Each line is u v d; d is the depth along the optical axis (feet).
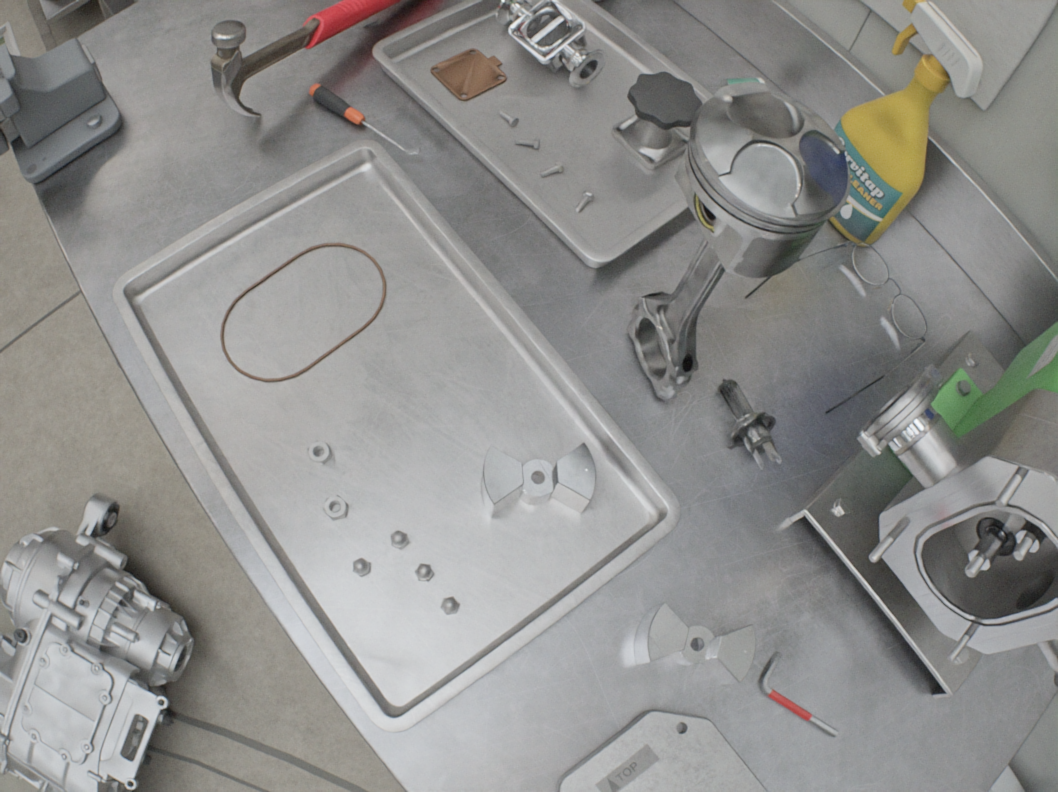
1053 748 3.289
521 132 2.449
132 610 3.966
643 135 2.416
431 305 2.175
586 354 2.173
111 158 2.312
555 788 1.724
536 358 2.112
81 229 2.198
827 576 1.983
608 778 1.701
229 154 2.344
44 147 2.262
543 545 1.943
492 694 1.803
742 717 1.822
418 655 1.811
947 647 1.826
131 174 2.291
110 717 3.553
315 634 1.727
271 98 2.449
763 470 2.085
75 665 3.571
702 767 1.724
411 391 2.071
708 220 1.447
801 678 1.870
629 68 2.617
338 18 2.389
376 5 2.501
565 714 1.797
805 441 2.130
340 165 2.276
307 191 2.272
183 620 4.190
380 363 2.094
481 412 2.066
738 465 2.085
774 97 1.318
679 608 1.921
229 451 1.962
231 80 2.152
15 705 3.391
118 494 4.784
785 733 1.811
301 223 2.246
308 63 2.524
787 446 2.119
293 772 4.237
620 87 2.573
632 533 1.974
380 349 2.110
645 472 1.950
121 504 4.761
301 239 2.224
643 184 2.409
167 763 4.153
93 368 5.105
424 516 1.945
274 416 2.010
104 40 2.540
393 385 2.073
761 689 1.842
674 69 2.522
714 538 2.000
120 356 2.047
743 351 2.223
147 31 2.564
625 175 2.417
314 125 2.413
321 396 2.043
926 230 2.492
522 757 1.748
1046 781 3.454
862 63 2.357
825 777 1.767
